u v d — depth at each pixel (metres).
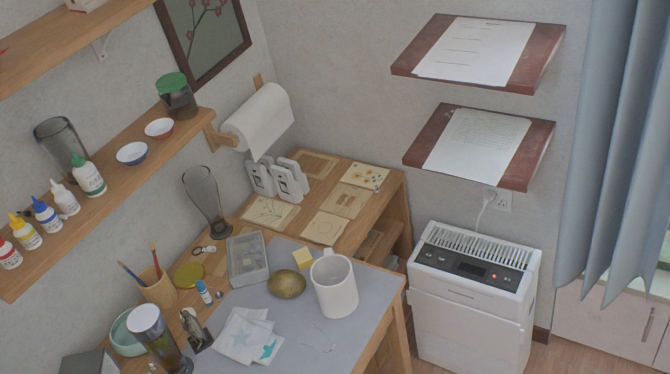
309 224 1.605
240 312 1.356
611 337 1.777
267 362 1.249
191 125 1.277
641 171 1.164
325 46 1.590
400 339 1.489
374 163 1.813
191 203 1.570
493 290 1.520
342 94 1.681
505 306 1.530
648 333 1.624
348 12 1.472
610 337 1.780
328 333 1.281
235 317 1.318
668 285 1.563
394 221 1.878
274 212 1.677
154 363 1.282
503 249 1.632
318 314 1.324
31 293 1.203
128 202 1.376
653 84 1.186
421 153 1.363
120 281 1.410
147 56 1.328
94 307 1.357
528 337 1.775
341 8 1.475
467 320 1.669
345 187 1.712
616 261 1.348
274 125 1.619
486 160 1.303
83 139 1.229
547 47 1.146
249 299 1.392
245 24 1.571
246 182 1.765
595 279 1.519
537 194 1.554
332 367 1.215
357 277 1.387
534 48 1.151
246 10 1.588
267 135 1.601
